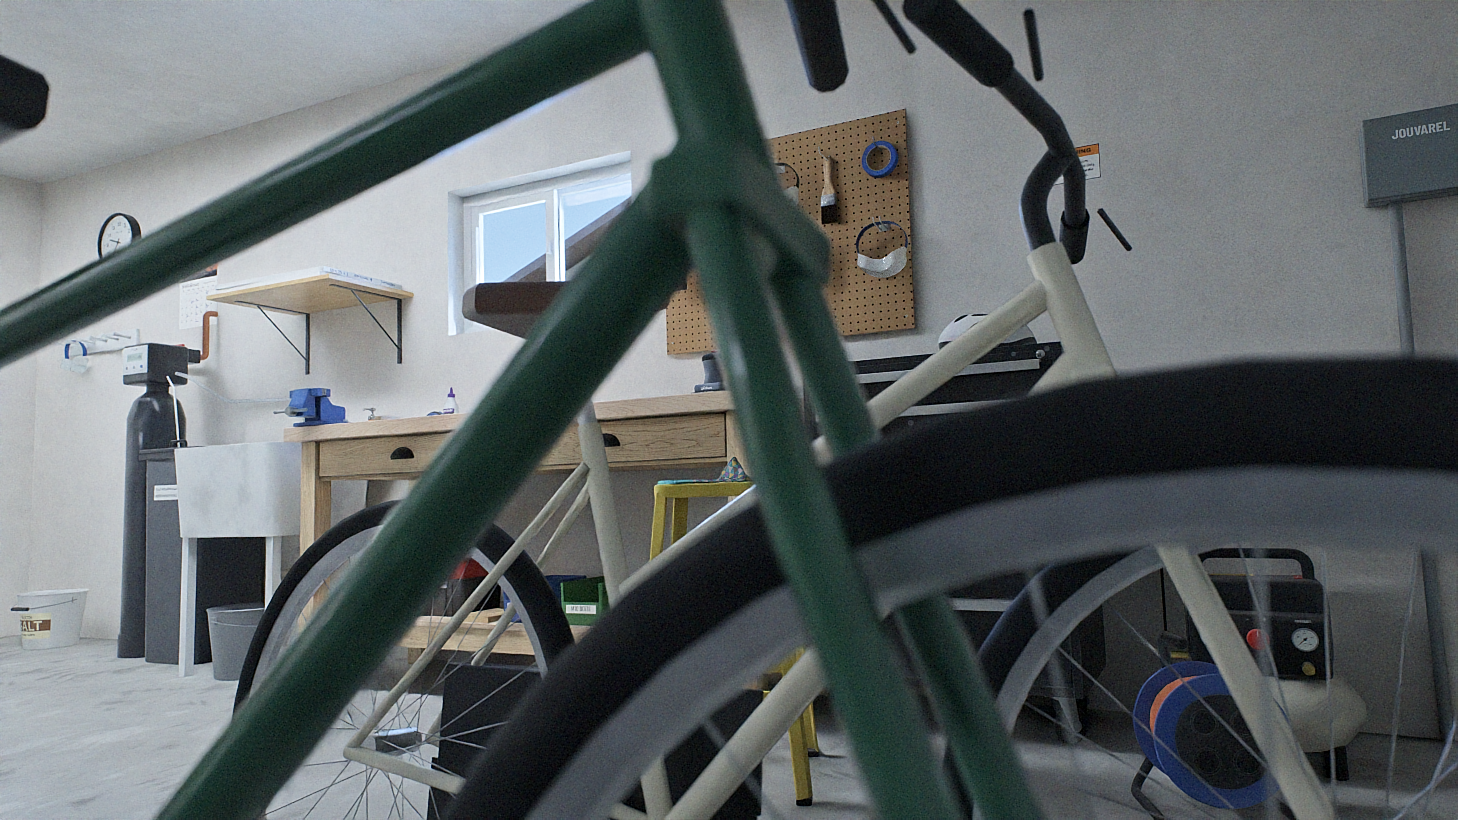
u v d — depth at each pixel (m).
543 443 0.380
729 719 1.054
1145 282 2.661
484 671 1.239
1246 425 0.262
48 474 5.117
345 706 0.406
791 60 3.220
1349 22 2.481
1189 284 2.609
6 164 5.015
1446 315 2.347
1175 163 2.646
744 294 0.298
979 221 2.887
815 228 0.378
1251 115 2.569
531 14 3.577
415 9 3.524
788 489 0.270
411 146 0.434
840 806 1.893
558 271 3.775
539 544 3.585
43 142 4.727
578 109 3.631
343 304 4.083
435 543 0.381
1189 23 2.654
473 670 1.249
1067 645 2.244
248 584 4.091
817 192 3.117
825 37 0.632
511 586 1.172
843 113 3.119
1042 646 0.856
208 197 4.645
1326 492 0.259
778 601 0.317
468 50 3.849
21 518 5.122
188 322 4.654
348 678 0.394
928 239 2.957
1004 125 2.871
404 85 4.073
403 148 0.435
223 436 4.481
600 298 0.363
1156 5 2.697
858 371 2.528
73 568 4.957
